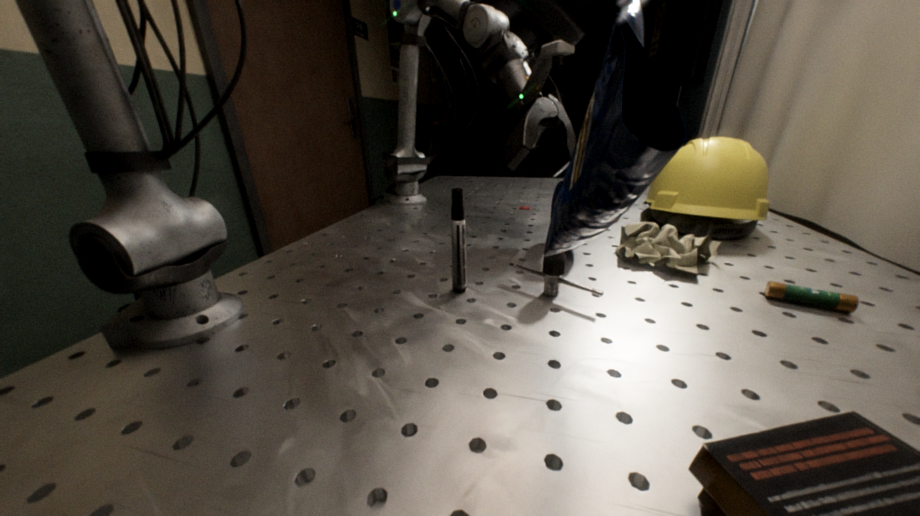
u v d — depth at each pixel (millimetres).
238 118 1259
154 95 303
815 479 166
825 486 163
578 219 236
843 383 280
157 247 318
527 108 573
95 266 292
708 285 448
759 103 884
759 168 592
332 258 564
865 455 176
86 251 290
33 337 793
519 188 1117
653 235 544
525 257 552
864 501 156
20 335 773
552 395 274
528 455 225
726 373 293
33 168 772
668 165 672
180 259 348
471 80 4922
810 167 708
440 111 3632
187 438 246
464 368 306
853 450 179
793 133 756
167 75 1025
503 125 4799
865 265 497
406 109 824
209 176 1179
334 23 1759
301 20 1530
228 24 1191
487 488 205
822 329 351
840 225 629
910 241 486
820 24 721
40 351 806
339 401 272
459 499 200
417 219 785
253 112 1320
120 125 295
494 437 238
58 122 805
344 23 1842
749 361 307
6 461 228
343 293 446
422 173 933
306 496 203
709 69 1364
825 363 303
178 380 298
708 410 257
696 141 654
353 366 311
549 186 1141
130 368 314
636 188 175
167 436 244
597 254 558
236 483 211
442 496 201
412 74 788
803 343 330
